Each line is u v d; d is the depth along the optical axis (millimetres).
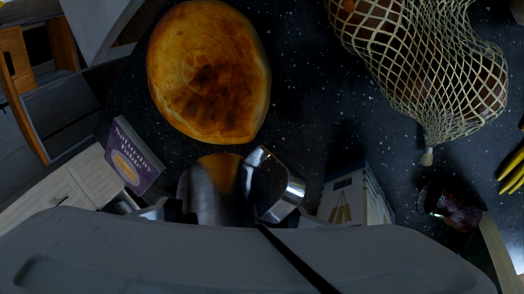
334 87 242
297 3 203
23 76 796
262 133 322
